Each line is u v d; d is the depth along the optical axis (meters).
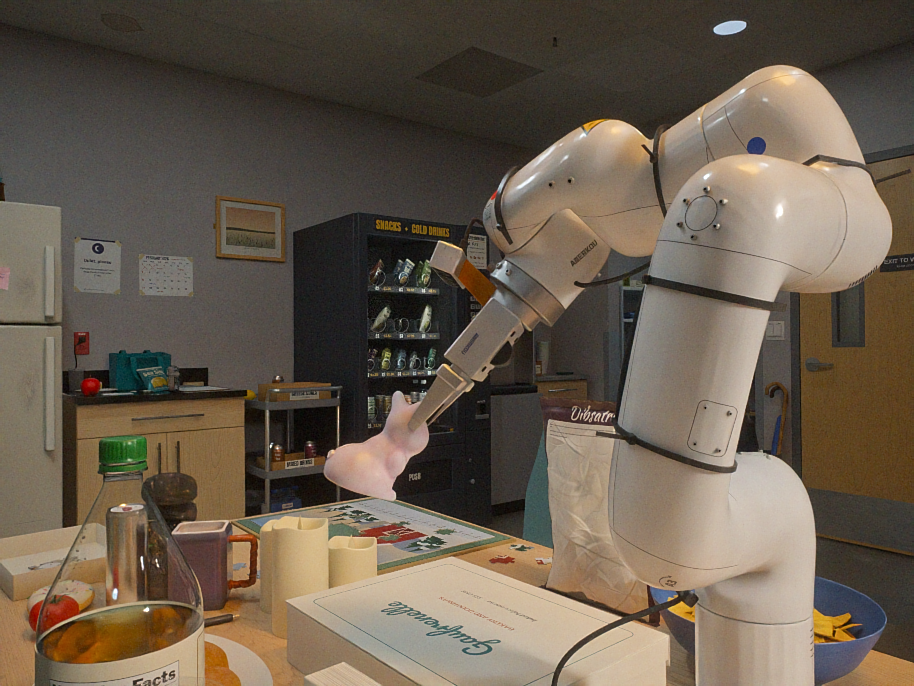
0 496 2.642
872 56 3.726
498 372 4.744
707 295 0.380
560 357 5.545
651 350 0.410
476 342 0.616
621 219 0.553
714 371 0.382
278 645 0.877
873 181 0.462
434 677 0.638
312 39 3.524
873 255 0.437
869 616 0.780
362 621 0.769
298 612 0.809
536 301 0.625
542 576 1.131
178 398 3.220
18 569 1.181
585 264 0.630
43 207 2.743
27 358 2.702
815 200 0.386
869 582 3.210
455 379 0.616
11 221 2.675
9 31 3.340
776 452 4.024
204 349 3.898
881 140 3.691
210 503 3.339
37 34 3.412
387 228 3.687
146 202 3.717
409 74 3.985
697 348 0.386
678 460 0.395
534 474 1.945
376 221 3.645
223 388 3.468
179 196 3.823
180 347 3.817
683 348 0.391
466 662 0.668
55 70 3.458
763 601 0.466
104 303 3.583
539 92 4.283
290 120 4.238
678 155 0.508
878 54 3.702
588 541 0.984
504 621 0.766
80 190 3.521
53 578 1.073
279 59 3.764
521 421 4.550
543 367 5.373
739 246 0.372
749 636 0.468
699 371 0.386
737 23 3.368
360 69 3.909
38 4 3.142
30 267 2.712
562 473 1.031
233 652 0.819
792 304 4.055
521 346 4.768
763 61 3.837
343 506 1.598
